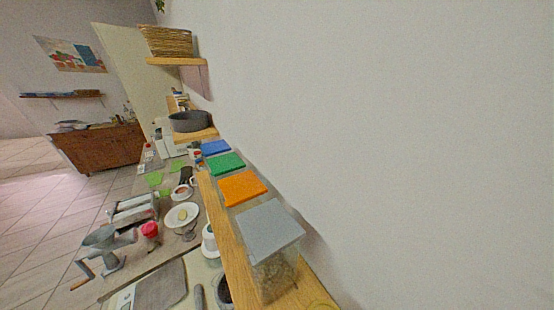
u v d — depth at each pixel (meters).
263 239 0.263
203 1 0.555
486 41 0.114
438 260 0.163
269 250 0.248
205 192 0.589
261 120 0.401
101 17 2.714
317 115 0.240
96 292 1.535
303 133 0.276
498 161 0.121
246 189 0.370
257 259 0.237
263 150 0.435
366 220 0.213
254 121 0.439
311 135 0.261
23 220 2.301
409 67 0.142
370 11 0.157
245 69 0.408
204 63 0.708
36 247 1.961
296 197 0.348
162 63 0.641
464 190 0.135
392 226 0.187
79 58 2.745
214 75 0.671
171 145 1.697
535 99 0.107
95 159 2.959
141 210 0.965
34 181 3.019
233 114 0.582
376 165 0.184
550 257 0.120
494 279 0.141
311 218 0.319
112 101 3.092
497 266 0.137
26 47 2.561
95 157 2.948
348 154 0.211
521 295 0.134
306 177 0.300
